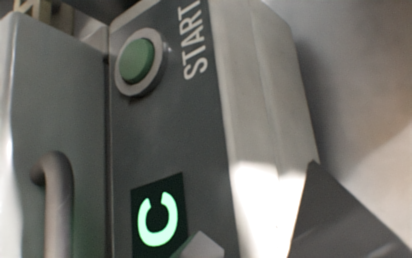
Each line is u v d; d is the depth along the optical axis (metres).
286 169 0.158
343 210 0.063
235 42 0.158
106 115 0.187
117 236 0.160
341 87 0.198
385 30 0.191
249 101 0.151
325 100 0.202
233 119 0.141
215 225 0.132
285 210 0.151
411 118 0.175
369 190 0.179
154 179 0.154
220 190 0.134
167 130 0.156
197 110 0.149
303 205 0.078
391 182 0.174
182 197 0.143
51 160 0.129
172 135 0.154
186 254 0.112
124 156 0.168
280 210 0.144
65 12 0.380
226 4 0.162
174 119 0.155
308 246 0.061
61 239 0.118
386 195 0.174
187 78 0.156
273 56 0.181
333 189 0.073
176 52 0.163
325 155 0.195
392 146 0.177
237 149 0.137
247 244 0.126
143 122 0.166
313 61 0.211
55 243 0.117
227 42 0.154
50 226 0.119
